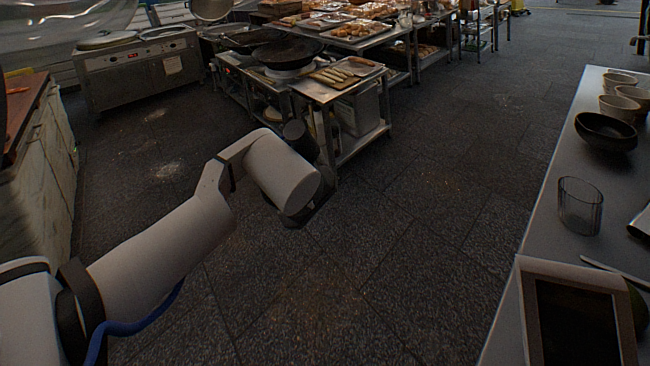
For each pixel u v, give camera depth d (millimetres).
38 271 227
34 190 993
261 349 854
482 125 1868
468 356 802
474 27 3145
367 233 1191
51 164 1251
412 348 828
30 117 1192
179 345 879
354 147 1601
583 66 2638
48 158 1213
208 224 285
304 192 338
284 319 922
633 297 385
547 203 589
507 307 423
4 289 206
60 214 1177
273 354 841
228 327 914
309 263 1090
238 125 2121
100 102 2332
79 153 1936
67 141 1642
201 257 275
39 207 985
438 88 2444
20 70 2360
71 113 2561
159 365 838
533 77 2500
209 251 282
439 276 1009
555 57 2908
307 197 349
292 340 869
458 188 1381
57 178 1274
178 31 2827
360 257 1096
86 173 1724
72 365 204
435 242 1130
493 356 373
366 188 1429
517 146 1641
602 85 1056
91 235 1293
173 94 2790
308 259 1105
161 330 921
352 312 926
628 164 673
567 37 3508
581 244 503
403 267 1048
